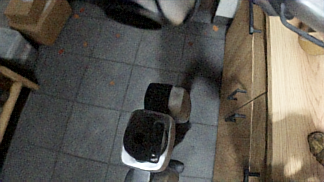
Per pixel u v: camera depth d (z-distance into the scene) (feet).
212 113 4.008
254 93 1.893
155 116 1.486
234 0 4.161
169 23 0.638
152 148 1.261
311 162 1.217
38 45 4.074
